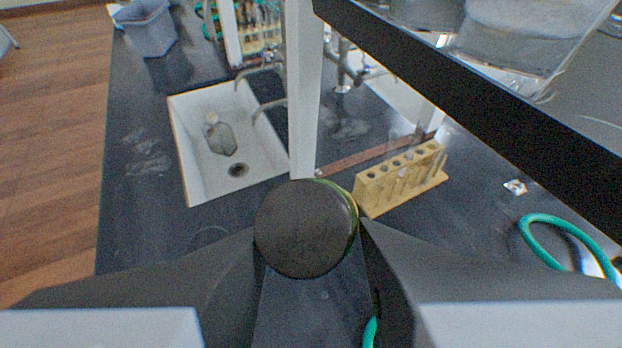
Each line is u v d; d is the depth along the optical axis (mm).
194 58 941
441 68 159
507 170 573
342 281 428
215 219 508
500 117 138
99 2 3827
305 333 381
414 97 971
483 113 147
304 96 381
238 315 62
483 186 547
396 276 50
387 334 60
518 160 141
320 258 72
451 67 152
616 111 167
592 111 167
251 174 839
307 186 75
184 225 501
